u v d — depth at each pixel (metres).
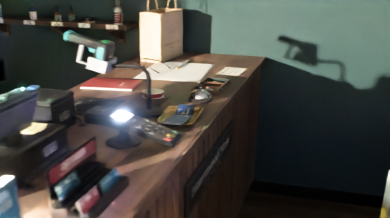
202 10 2.659
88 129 1.590
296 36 2.581
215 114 1.744
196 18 2.684
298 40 2.586
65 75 3.041
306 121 2.747
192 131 1.582
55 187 1.033
